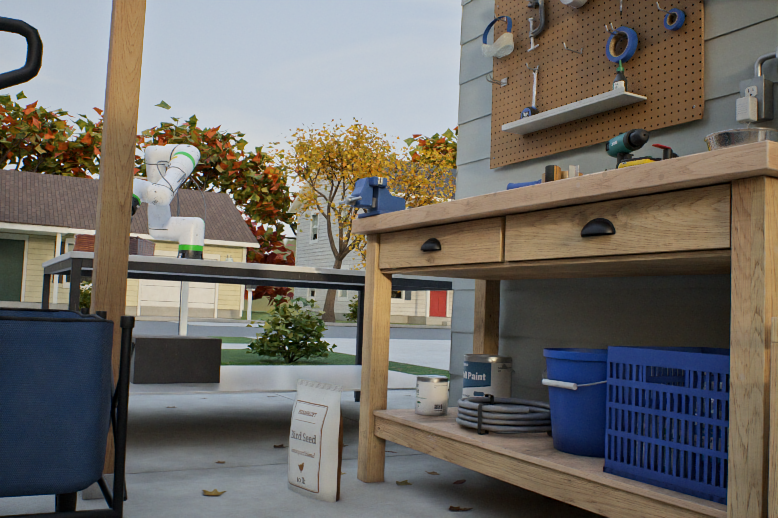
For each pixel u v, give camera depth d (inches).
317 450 89.40
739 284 52.16
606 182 61.74
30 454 47.08
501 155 113.98
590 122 97.51
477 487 98.78
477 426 82.96
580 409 71.96
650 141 89.75
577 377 72.03
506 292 112.54
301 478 91.07
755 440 50.21
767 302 50.48
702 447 56.73
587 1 99.40
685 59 84.56
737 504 51.03
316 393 92.76
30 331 47.34
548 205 69.64
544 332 104.13
